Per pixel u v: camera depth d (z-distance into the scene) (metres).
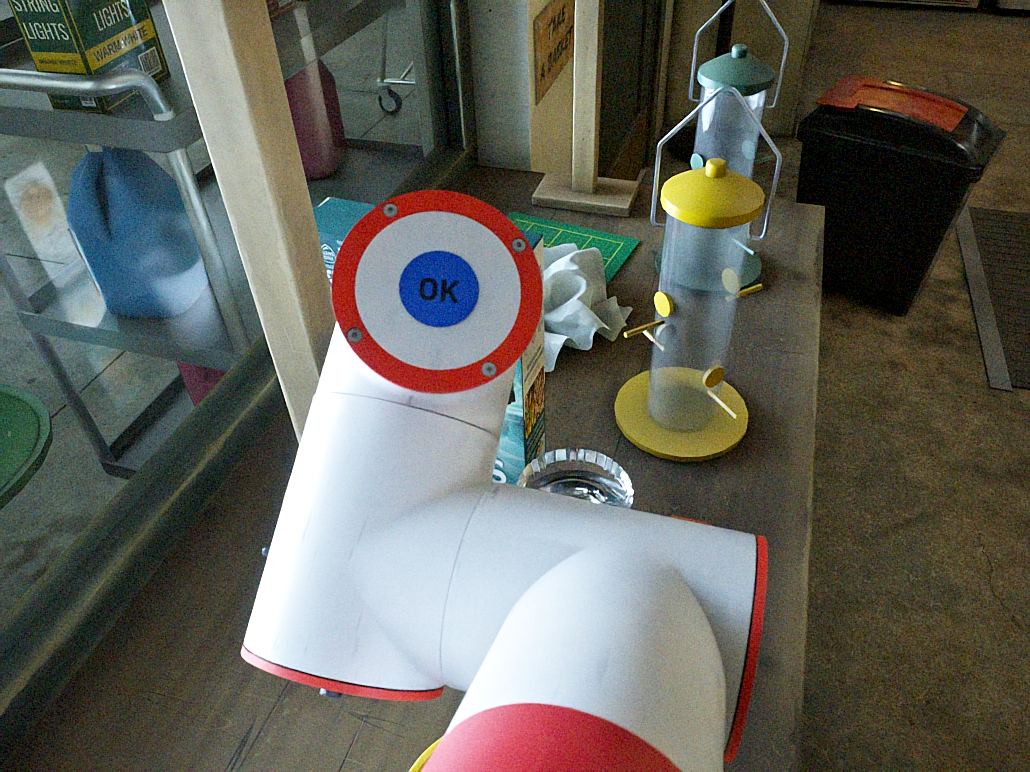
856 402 1.764
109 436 1.751
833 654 1.298
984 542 1.460
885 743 1.183
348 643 0.265
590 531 0.267
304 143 1.525
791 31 2.623
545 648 0.207
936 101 1.815
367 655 0.266
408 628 0.266
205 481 0.790
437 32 1.203
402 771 0.592
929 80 3.250
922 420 1.713
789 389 0.910
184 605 0.710
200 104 0.395
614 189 1.262
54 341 2.031
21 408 0.984
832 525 1.502
